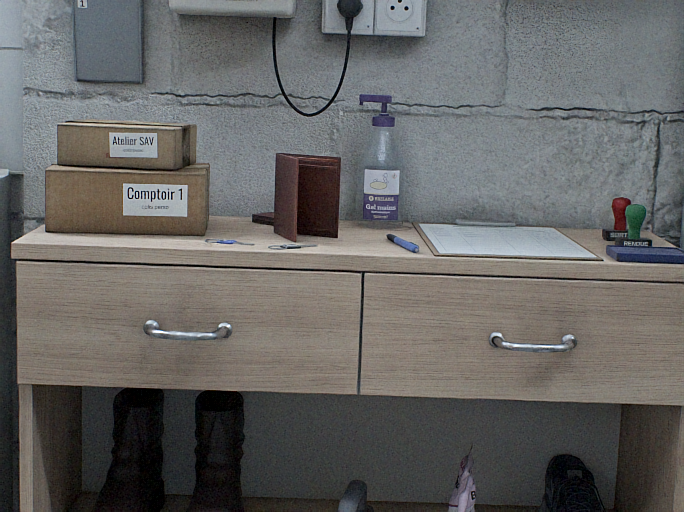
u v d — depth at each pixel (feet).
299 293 5.181
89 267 5.158
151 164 5.507
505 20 6.113
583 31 6.123
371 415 6.409
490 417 6.414
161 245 5.226
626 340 5.222
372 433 6.425
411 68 6.149
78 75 6.106
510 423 6.420
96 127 5.510
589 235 6.027
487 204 6.263
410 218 6.273
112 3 5.981
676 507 5.407
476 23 6.114
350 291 5.181
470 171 6.235
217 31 6.114
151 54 6.131
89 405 6.392
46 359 5.222
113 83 6.153
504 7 6.102
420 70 6.151
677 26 6.122
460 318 5.203
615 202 5.836
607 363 5.238
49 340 5.209
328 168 5.552
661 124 6.201
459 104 6.180
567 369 5.241
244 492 6.474
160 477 6.244
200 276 5.167
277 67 6.037
